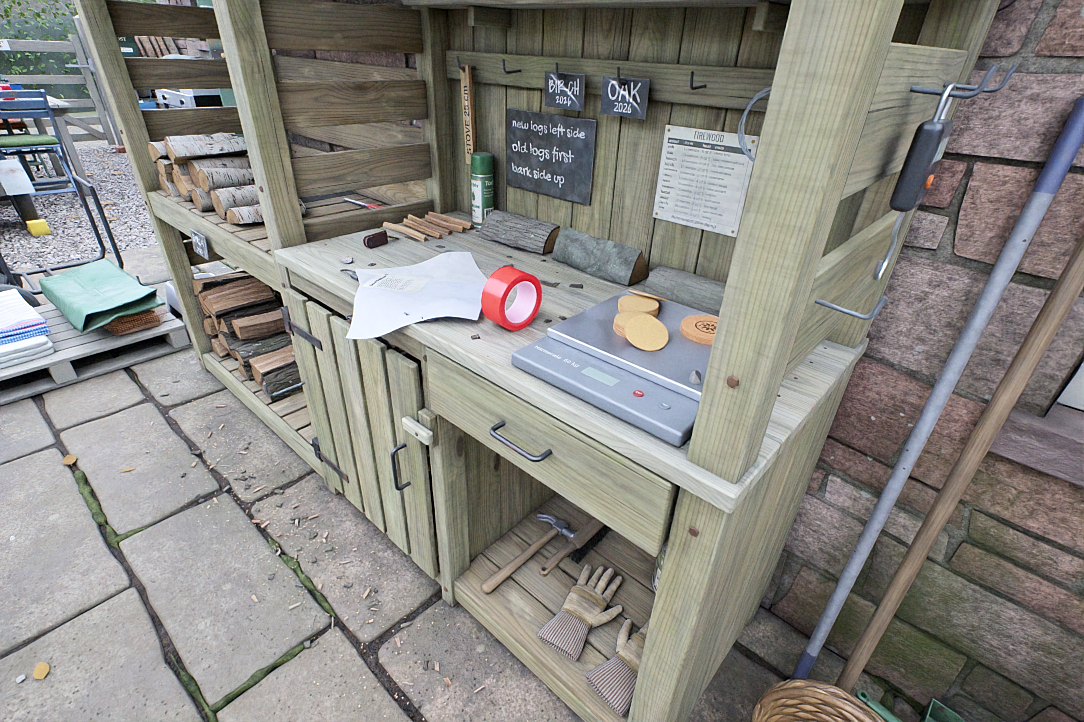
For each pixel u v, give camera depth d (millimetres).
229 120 2176
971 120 867
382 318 1072
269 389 2062
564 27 1250
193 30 1990
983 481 1039
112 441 2006
